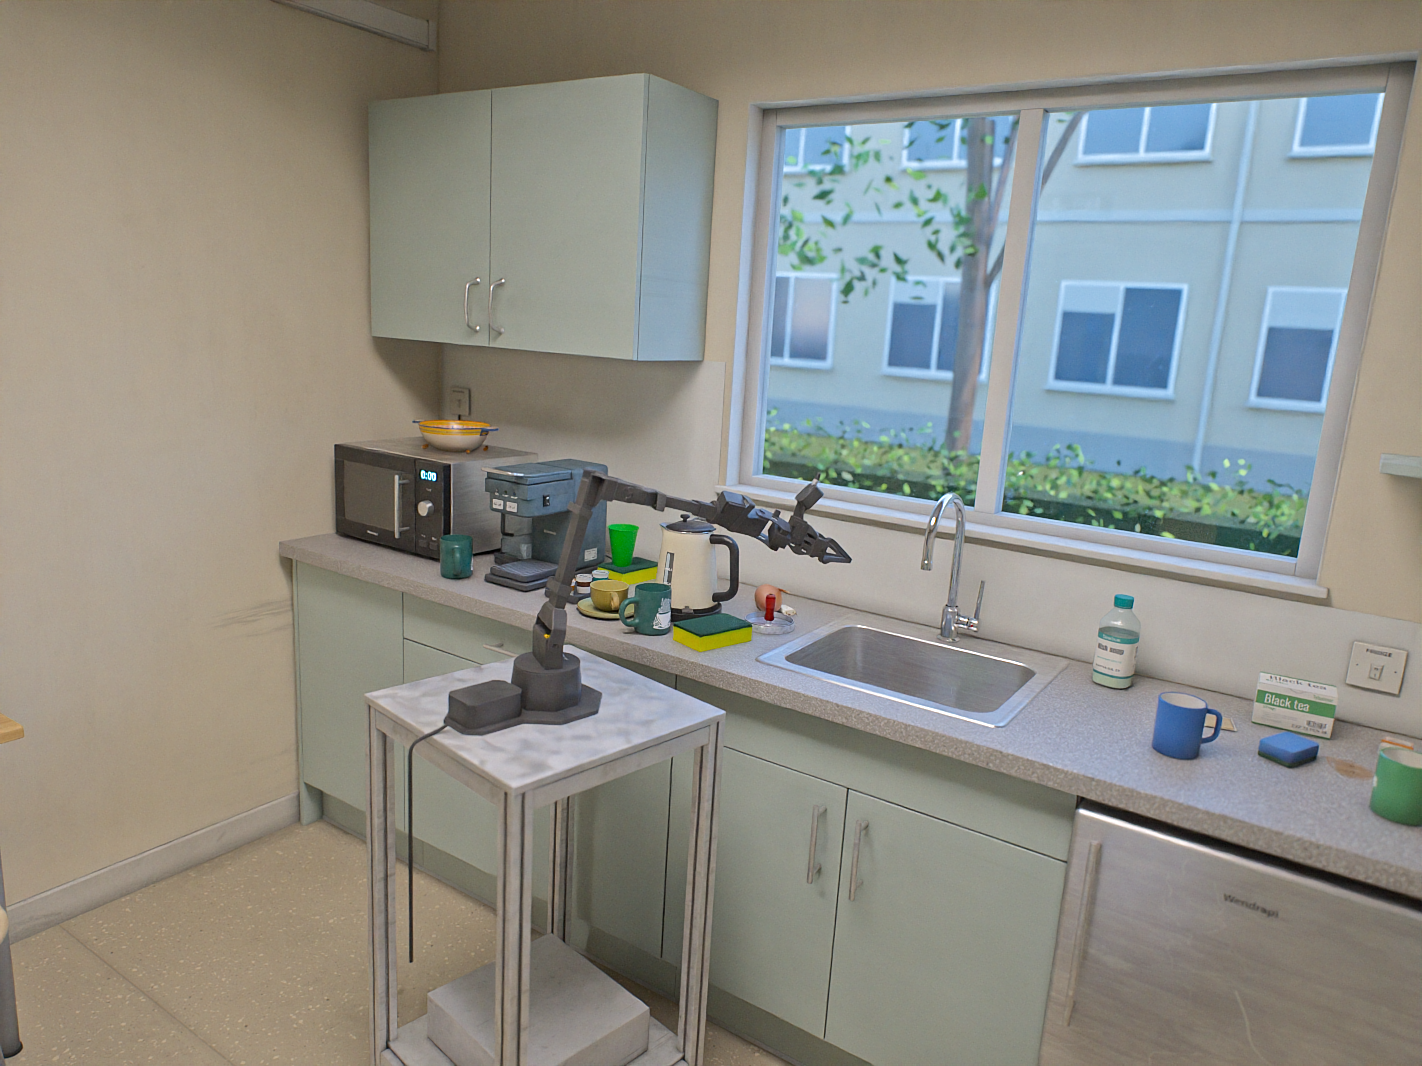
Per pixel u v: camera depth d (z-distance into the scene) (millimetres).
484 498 2777
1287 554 5339
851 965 1991
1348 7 1783
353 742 2841
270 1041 2167
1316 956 1476
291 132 2697
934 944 1879
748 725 2049
